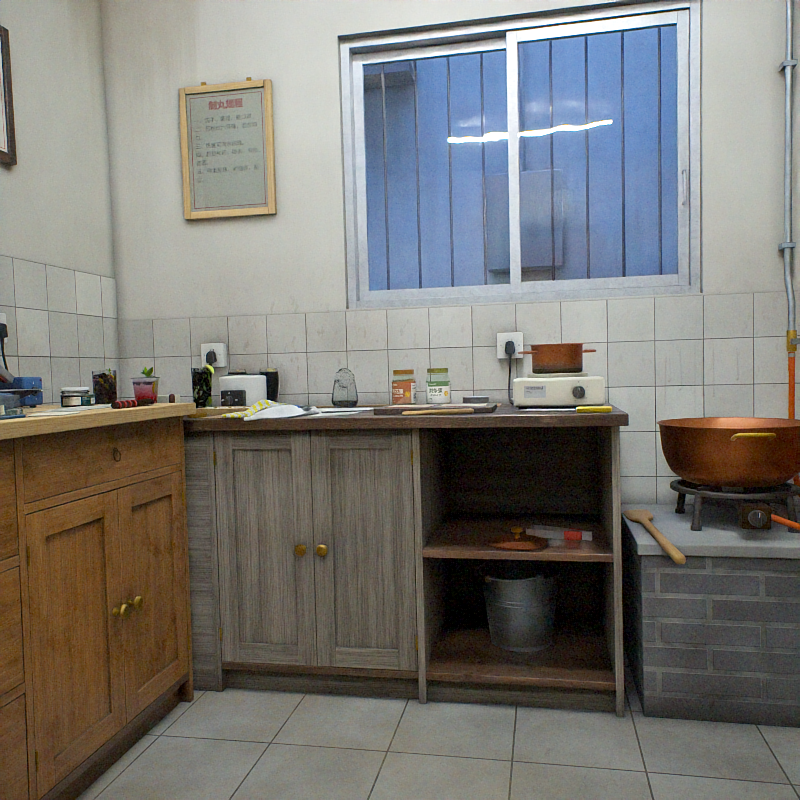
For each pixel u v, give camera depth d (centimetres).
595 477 246.4
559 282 254.1
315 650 210.5
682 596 191.3
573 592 249.8
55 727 154.9
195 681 218.5
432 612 218.7
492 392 255.0
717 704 191.1
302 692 214.9
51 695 152.5
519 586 214.0
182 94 269.4
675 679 192.8
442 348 257.6
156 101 274.0
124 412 174.4
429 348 258.5
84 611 164.7
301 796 162.6
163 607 198.2
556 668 205.0
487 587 221.0
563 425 191.0
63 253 251.4
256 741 187.3
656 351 244.0
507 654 215.7
